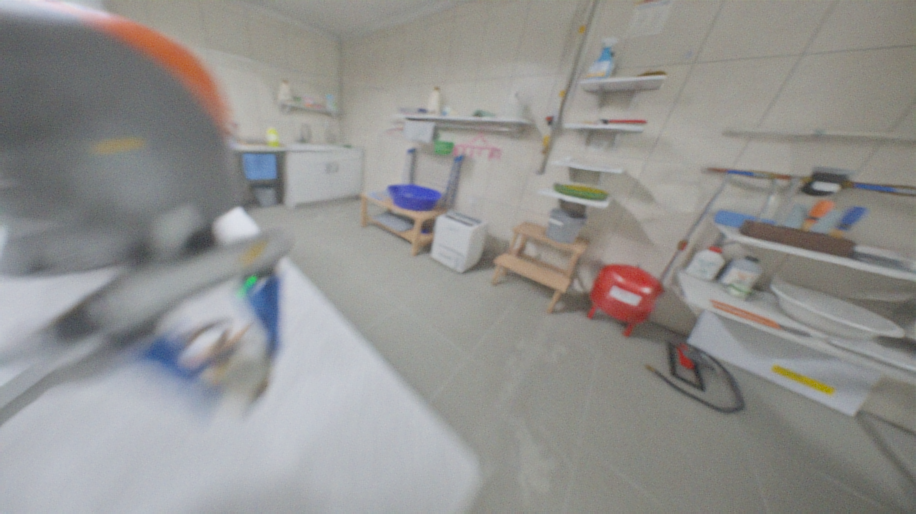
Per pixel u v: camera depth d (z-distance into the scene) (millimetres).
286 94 2495
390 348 1038
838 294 952
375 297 1343
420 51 2081
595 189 1355
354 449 248
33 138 113
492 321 1249
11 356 295
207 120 172
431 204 1814
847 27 838
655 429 828
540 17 1441
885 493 718
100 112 124
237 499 156
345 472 231
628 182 1317
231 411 270
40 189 123
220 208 180
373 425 270
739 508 658
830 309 918
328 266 1593
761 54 962
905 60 786
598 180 1404
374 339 1075
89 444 233
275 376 311
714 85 1056
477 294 1454
